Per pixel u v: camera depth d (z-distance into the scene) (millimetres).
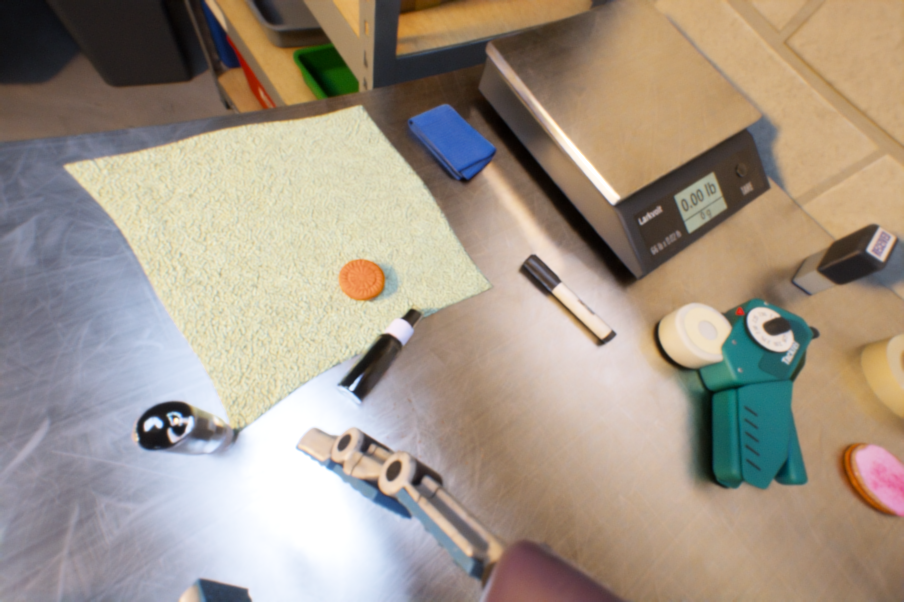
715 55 702
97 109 1418
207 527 328
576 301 482
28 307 358
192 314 382
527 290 491
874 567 465
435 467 384
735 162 604
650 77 587
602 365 476
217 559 323
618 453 439
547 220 543
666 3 728
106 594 305
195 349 371
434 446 391
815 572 446
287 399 375
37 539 308
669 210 538
